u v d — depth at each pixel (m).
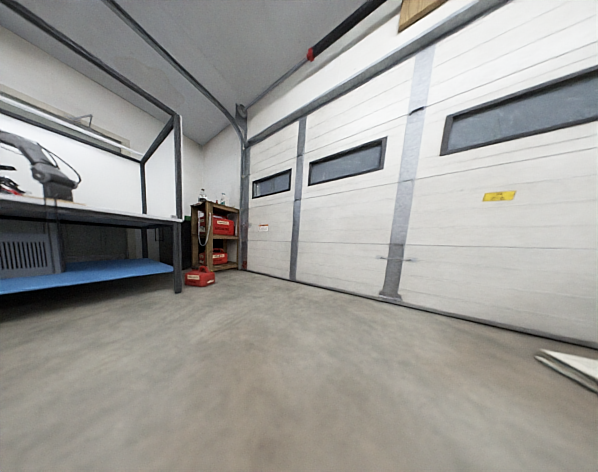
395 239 0.831
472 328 0.630
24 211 0.689
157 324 0.583
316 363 0.419
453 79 0.674
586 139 0.504
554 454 0.247
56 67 1.179
